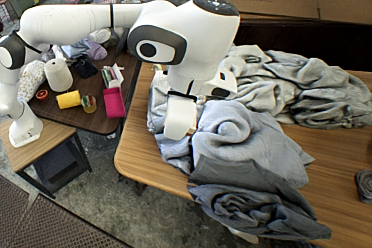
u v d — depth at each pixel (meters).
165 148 0.620
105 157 1.450
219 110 0.551
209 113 0.564
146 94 0.881
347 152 0.448
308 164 0.452
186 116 0.328
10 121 1.139
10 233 1.216
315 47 0.783
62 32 0.420
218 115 0.539
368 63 0.707
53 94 1.140
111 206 1.173
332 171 0.434
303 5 0.809
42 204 1.321
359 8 0.676
